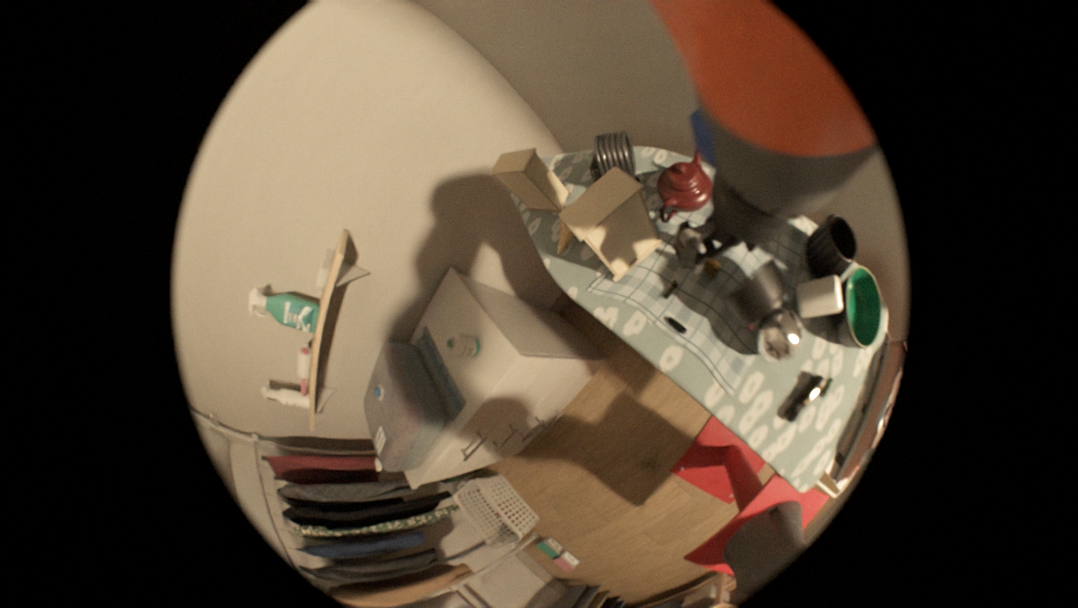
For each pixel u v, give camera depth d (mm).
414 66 342
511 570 757
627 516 812
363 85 292
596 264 416
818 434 103
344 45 160
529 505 1128
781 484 164
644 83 295
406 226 619
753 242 123
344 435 803
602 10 161
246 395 293
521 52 363
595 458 1050
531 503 1127
